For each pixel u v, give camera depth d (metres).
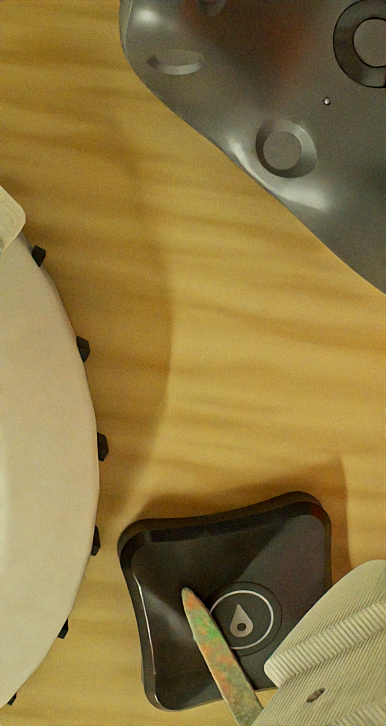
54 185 0.187
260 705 0.181
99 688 0.192
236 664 0.180
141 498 0.191
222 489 0.193
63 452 0.163
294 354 0.193
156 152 0.188
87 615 0.191
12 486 0.156
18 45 0.185
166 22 0.143
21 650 0.165
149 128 0.188
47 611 0.165
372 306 0.194
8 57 0.185
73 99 0.186
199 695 0.186
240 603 0.184
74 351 0.167
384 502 0.196
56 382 0.164
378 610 0.067
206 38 0.149
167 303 0.190
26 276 0.164
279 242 0.191
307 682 0.068
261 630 0.185
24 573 0.160
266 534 0.185
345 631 0.068
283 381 0.193
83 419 0.167
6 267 0.162
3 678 0.165
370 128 0.170
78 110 0.186
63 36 0.185
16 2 0.184
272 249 0.191
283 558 0.186
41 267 0.174
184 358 0.191
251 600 0.184
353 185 0.168
